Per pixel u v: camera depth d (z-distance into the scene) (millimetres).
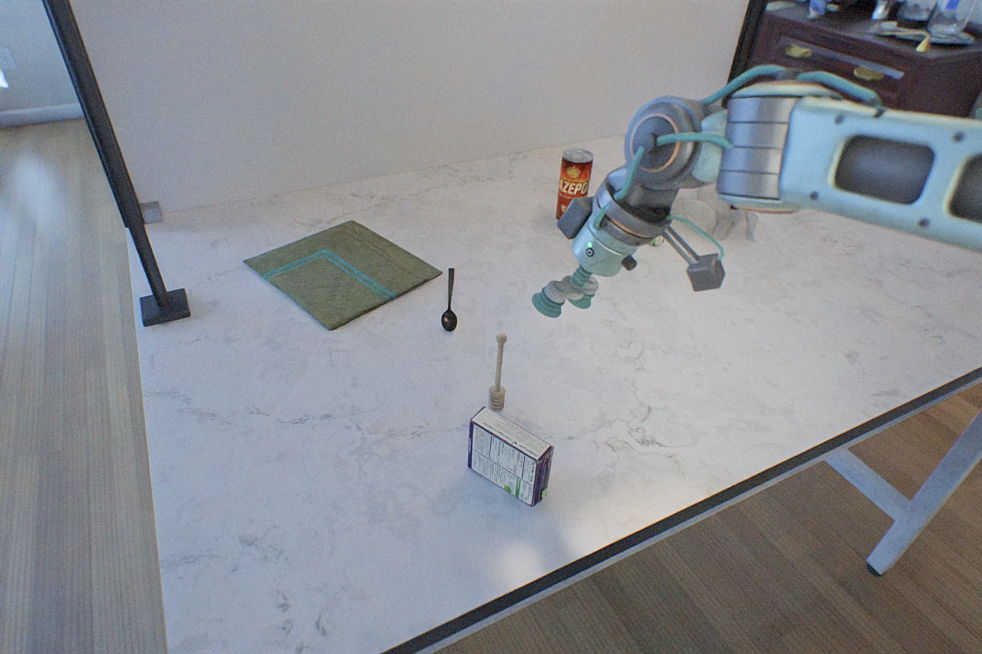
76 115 3574
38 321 2109
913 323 892
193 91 988
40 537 1470
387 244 1010
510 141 1315
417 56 1120
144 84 952
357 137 1156
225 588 546
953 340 863
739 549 1506
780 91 400
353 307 865
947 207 329
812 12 2294
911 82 2028
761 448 695
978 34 2168
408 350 808
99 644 1282
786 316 895
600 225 531
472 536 595
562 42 1238
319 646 509
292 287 891
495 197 1166
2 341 2022
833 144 373
